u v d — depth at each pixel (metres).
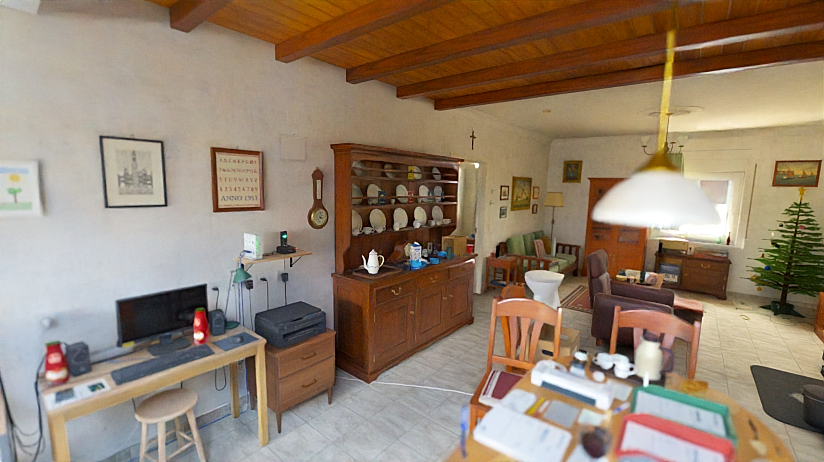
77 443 1.918
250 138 2.512
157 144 2.074
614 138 6.665
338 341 3.251
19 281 1.689
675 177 1.014
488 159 5.352
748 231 5.608
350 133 3.222
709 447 1.274
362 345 3.038
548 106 4.380
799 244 4.703
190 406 1.949
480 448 1.270
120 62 1.906
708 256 5.636
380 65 2.836
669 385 1.663
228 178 2.409
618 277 4.790
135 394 1.689
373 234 3.264
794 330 4.344
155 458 2.118
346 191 3.016
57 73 1.719
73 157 1.798
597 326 3.768
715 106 4.105
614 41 2.377
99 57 1.836
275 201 2.713
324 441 2.311
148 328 1.948
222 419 2.495
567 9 1.923
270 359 2.315
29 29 1.628
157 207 2.113
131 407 2.104
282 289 2.837
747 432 1.371
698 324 2.007
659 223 0.956
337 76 3.045
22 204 1.667
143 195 2.046
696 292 5.762
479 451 1.256
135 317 1.895
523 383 1.704
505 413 1.428
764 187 5.443
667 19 2.038
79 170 1.821
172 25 2.035
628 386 1.690
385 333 3.129
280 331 2.322
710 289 5.658
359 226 3.324
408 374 3.168
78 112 1.795
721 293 5.574
